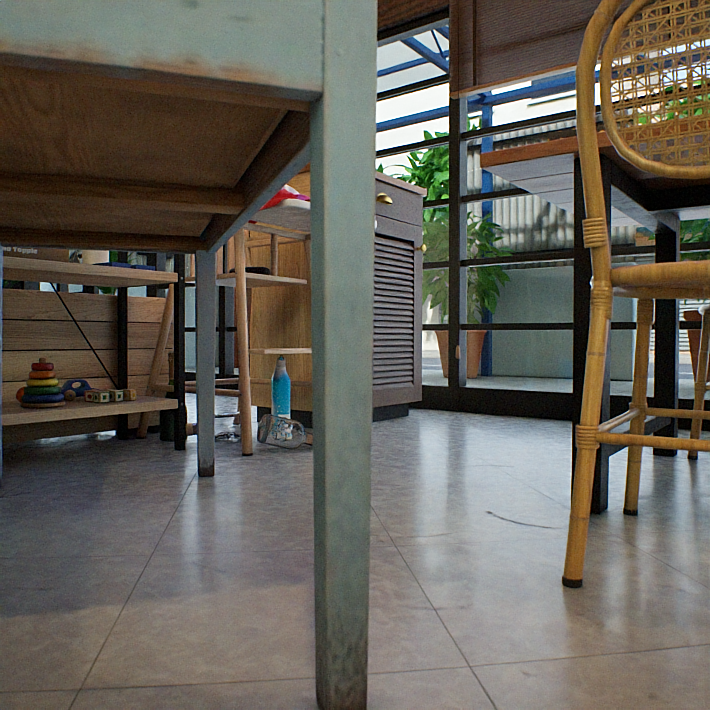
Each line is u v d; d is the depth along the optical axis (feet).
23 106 2.180
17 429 6.217
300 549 3.414
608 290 2.963
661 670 2.125
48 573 3.007
